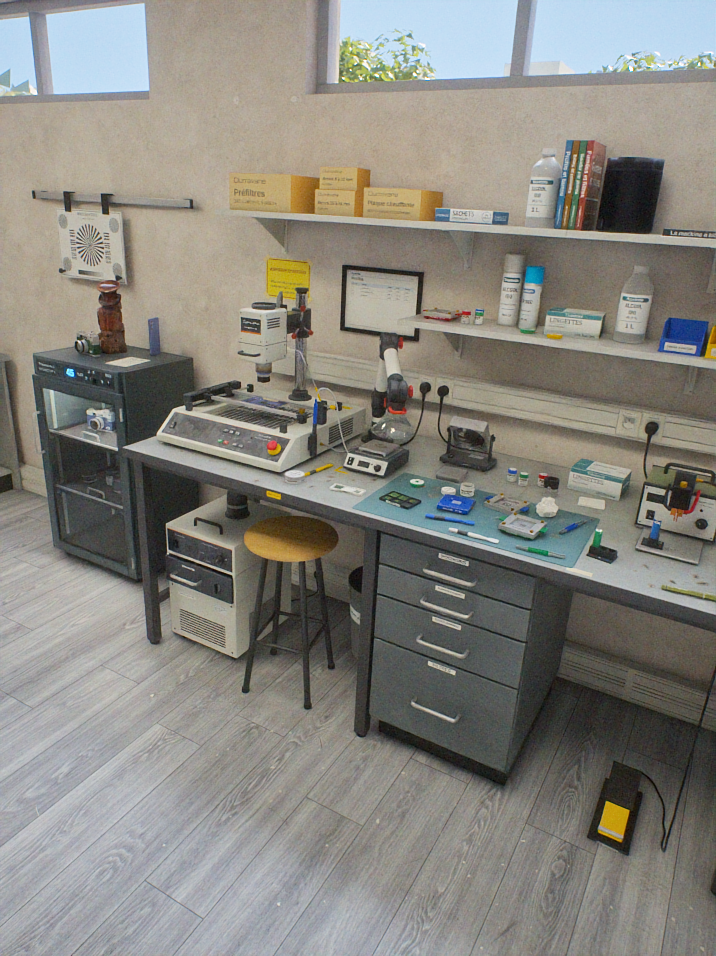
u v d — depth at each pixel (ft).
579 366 7.343
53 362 9.273
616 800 6.303
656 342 6.730
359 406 8.356
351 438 8.288
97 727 7.231
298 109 8.065
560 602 7.073
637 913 5.589
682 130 6.272
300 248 8.601
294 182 7.575
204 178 9.002
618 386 7.206
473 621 6.131
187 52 8.574
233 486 6.927
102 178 9.867
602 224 6.296
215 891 5.583
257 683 8.020
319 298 8.678
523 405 7.605
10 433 12.390
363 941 5.264
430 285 7.901
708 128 6.171
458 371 8.042
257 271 9.021
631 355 6.251
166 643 8.650
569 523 6.281
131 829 6.089
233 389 8.358
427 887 5.711
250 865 5.818
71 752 6.890
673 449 7.121
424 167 7.535
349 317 8.540
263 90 8.215
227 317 9.490
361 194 7.491
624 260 6.825
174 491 10.046
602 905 5.639
